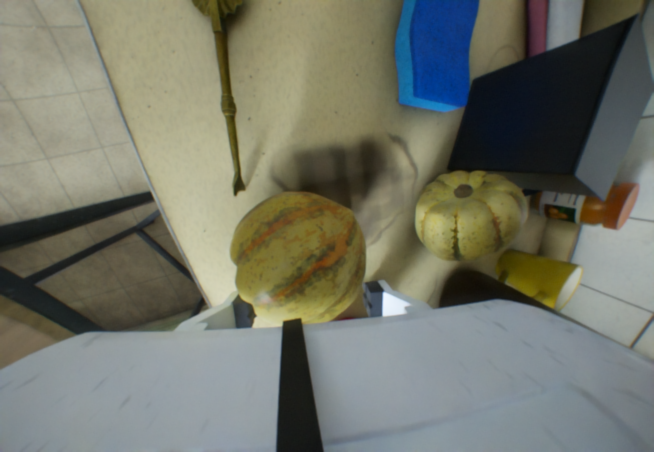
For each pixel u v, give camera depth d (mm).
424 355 53
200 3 101
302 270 84
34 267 715
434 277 259
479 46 182
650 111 205
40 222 198
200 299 814
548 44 183
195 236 143
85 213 259
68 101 626
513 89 152
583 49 110
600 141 115
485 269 304
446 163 209
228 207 146
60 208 702
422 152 194
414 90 148
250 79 127
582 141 109
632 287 251
